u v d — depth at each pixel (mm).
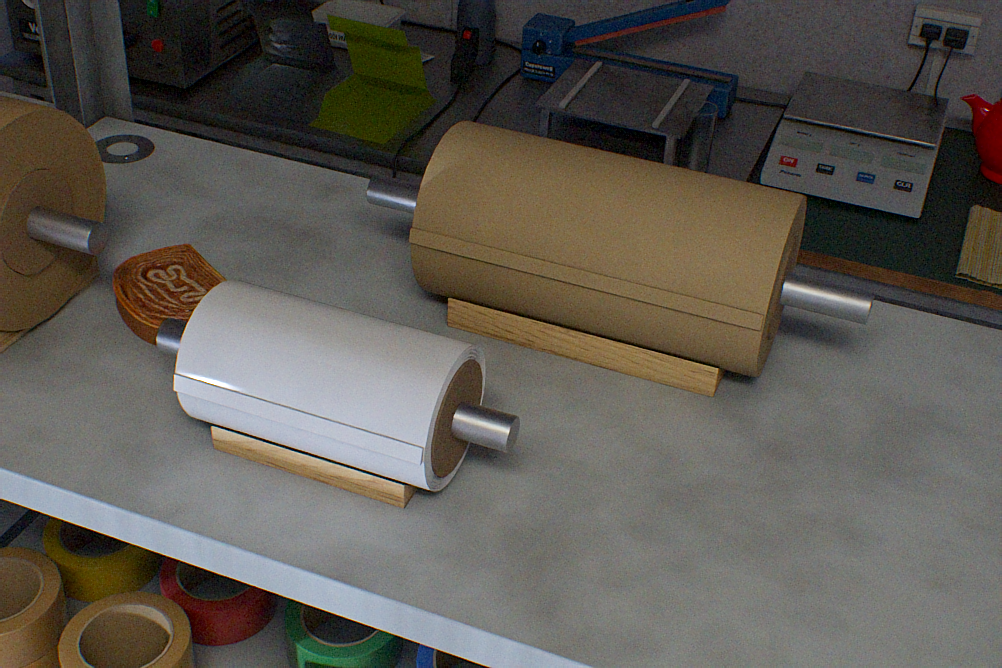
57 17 1236
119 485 846
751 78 2645
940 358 1012
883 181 2228
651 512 850
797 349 1012
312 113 2446
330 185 1193
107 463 863
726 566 812
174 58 2440
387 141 2365
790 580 805
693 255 898
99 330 987
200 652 1214
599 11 2691
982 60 2454
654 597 787
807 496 870
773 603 788
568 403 941
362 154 2351
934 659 758
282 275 1063
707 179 937
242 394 826
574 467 883
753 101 2581
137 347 972
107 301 1020
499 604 776
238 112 2433
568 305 945
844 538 838
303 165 1223
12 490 861
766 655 754
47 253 964
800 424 934
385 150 2335
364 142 2357
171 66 2453
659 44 2680
